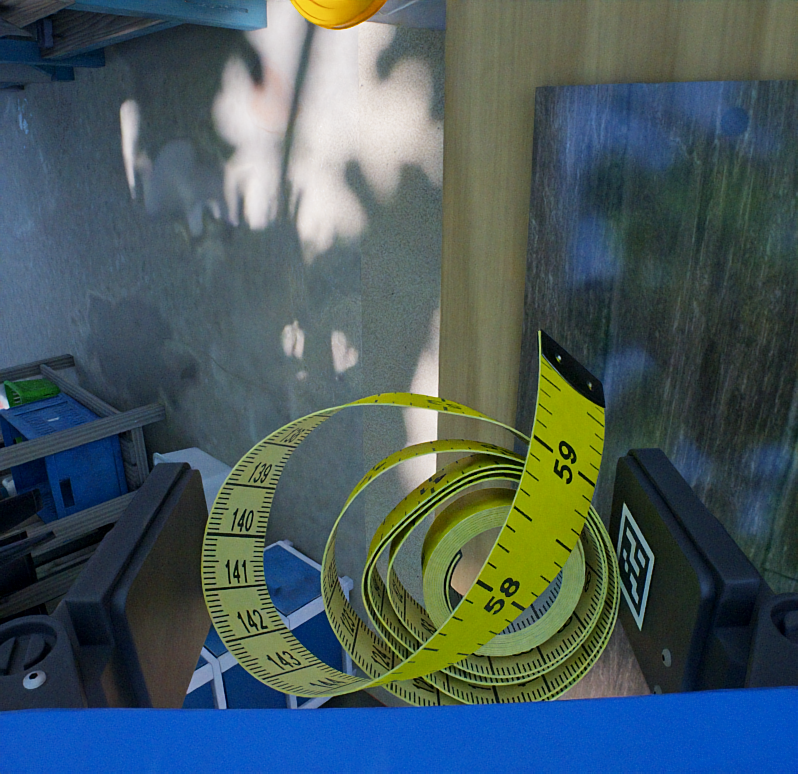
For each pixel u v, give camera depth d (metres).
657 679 0.097
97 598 0.080
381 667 0.121
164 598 0.096
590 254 0.168
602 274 0.167
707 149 0.142
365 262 1.372
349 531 1.657
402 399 0.122
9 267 3.081
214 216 1.714
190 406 2.080
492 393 0.206
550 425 0.110
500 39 0.172
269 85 1.435
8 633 0.078
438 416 0.225
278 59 1.394
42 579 2.247
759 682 0.067
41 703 0.067
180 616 0.102
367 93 1.249
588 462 0.115
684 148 0.145
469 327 0.205
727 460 0.157
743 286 0.144
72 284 2.539
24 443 1.905
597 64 0.156
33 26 2.067
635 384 0.169
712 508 0.162
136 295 2.154
